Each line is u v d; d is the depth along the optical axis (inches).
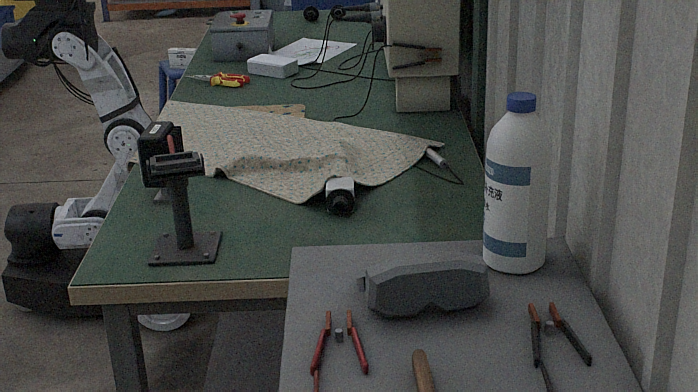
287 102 95.36
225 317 105.23
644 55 38.94
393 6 85.79
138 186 75.93
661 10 36.66
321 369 40.93
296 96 97.15
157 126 71.96
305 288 47.69
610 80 42.11
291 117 90.18
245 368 95.73
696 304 34.05
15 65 210.93
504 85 73.63
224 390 92.30
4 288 119.00
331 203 69.03
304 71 105.81
